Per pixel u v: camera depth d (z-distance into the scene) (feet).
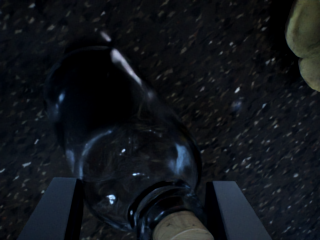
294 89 0.890
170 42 0.775
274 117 0.901
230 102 0.857
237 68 0.834
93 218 0.867
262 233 0.484
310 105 0.916
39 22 0.699
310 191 1.009
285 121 0.913
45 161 0.792
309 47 0.807
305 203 1.019
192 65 0.804
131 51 0.761
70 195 0.533
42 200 0.522
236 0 0.781
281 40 0.838
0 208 0.801
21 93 0.733
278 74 0.865
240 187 0.945
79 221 0.539
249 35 0.815
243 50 0.823
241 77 0.844
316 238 1.074
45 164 0.794
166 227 0.493
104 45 0.743
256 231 0.486
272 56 0.846
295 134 0.934
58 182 0.558
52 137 0.778
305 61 0.822
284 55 0.853
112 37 0.742
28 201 0.812
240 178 0.936
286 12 0.819
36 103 0.747
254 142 0.911
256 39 0.822
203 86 0.827
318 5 0.775
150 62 0.779
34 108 0.749
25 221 0.826
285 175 0.969
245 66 0.837
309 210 1.031
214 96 0.842
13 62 0.711
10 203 0.803
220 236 0.487
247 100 0.867
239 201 0.537
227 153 0.901
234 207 0.525
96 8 0.717
